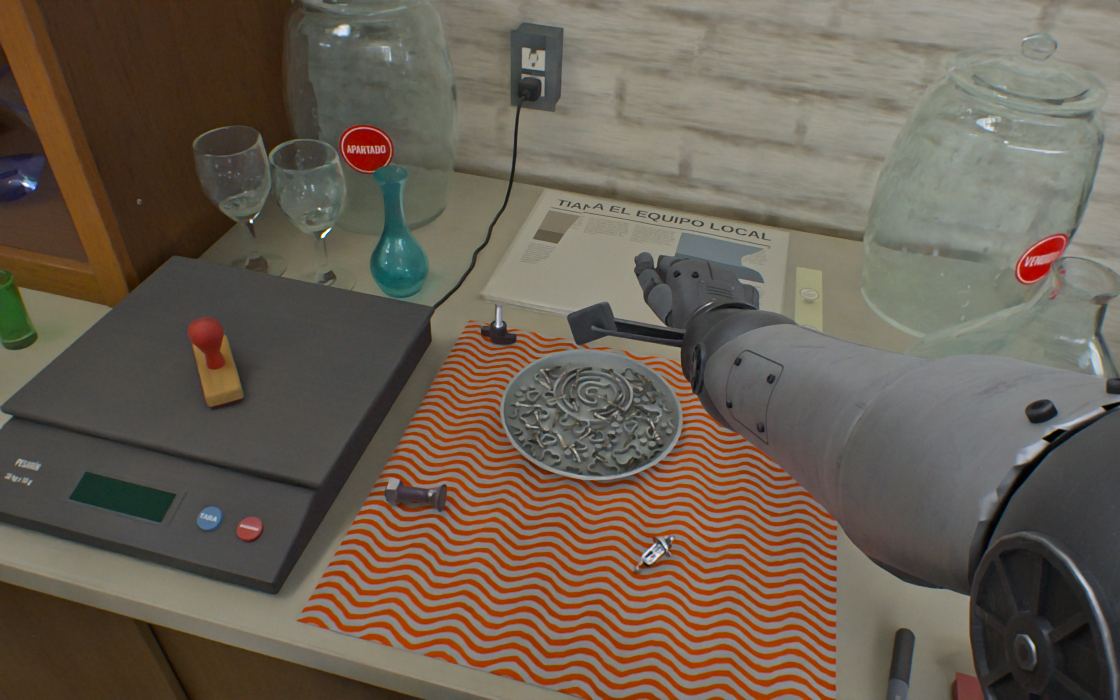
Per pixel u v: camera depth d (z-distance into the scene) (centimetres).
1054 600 13.9
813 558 77.5
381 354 86.9
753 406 37.6
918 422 21.9
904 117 115.3
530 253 112.8
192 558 70.8
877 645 71.0
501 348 98.5
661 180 131.0
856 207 125.8
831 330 104.9
